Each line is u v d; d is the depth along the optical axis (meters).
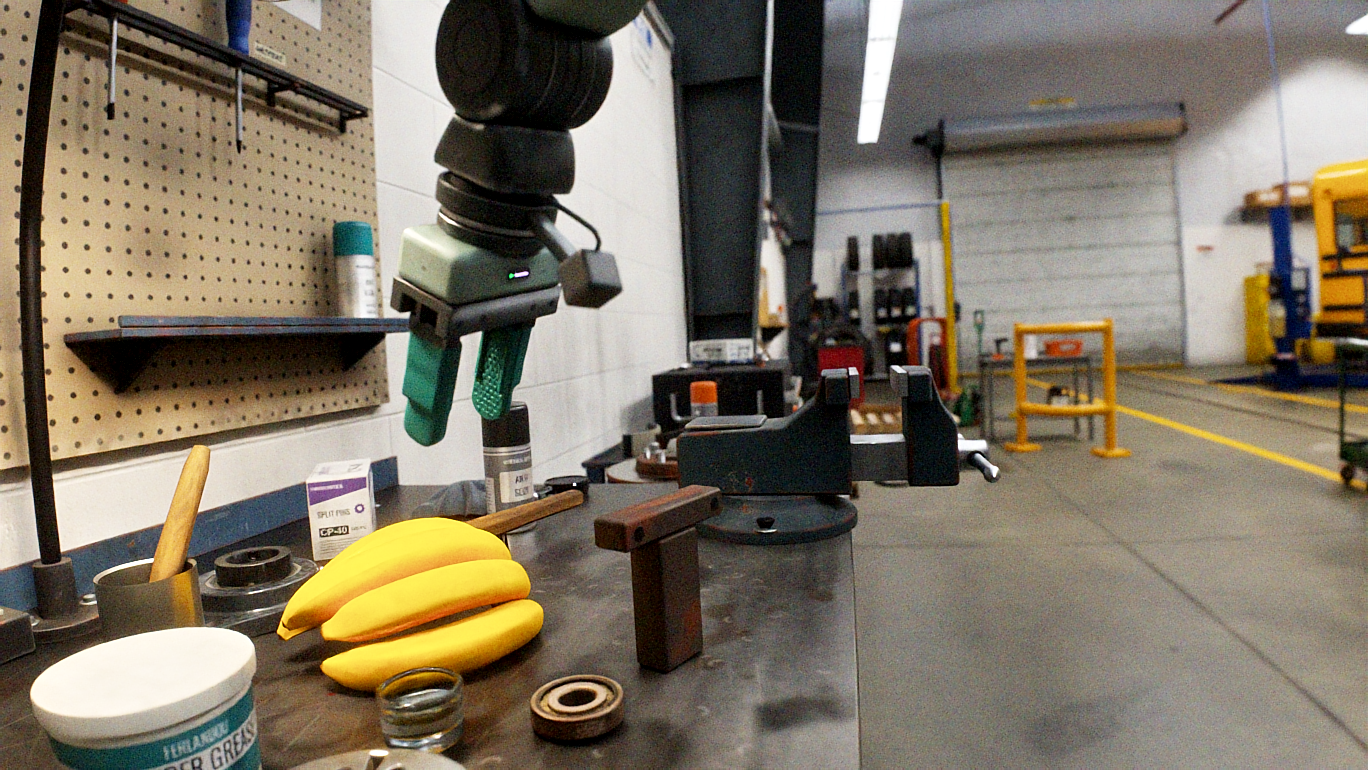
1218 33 12.277
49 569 0.540
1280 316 8.057
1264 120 12.194
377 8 1.200
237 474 0.878
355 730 0.405
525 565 0.716
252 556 0.628
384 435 1.190
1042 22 13.004
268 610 0.564
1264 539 3.087
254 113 0.900
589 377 2.181
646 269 2.895
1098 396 9.126
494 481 0.837
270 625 0.556
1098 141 12.619
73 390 0.648
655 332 2.991
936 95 13.544
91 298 0.671
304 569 0.620
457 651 0.461
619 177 2.586
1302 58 11.960
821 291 14.068
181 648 0.347
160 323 0.662
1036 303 13.138
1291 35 11.965
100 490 0.688
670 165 3.416
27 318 0.535
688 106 3.595
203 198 0.818
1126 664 2.113
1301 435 5.416
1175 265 12.539
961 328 13.461
